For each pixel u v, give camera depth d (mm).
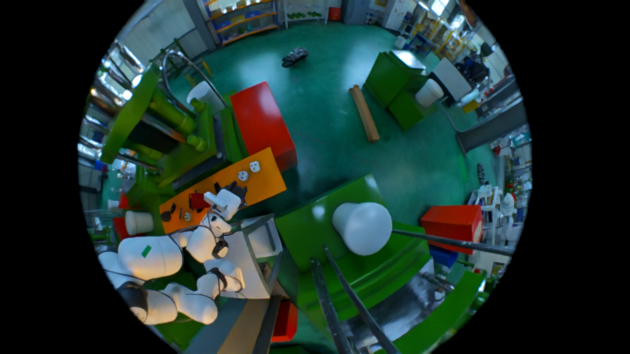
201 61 1438
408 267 424
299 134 1553
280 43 2211
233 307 481
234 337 246
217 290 296
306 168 1446
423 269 347
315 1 2081
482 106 1677
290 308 840
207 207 540
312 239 806
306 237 810
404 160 1487
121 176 399
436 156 1518
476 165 1497
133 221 455
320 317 360
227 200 421
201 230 298
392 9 2027
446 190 1361
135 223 473
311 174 1430
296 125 1585
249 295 443
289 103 1678
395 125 1629
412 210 1307
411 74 1001
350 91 1741
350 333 223
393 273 423
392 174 1435
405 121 1431
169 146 424
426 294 283
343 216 650
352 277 500
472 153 1585
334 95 1731
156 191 796
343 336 154
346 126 1593
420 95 1095
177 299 127
